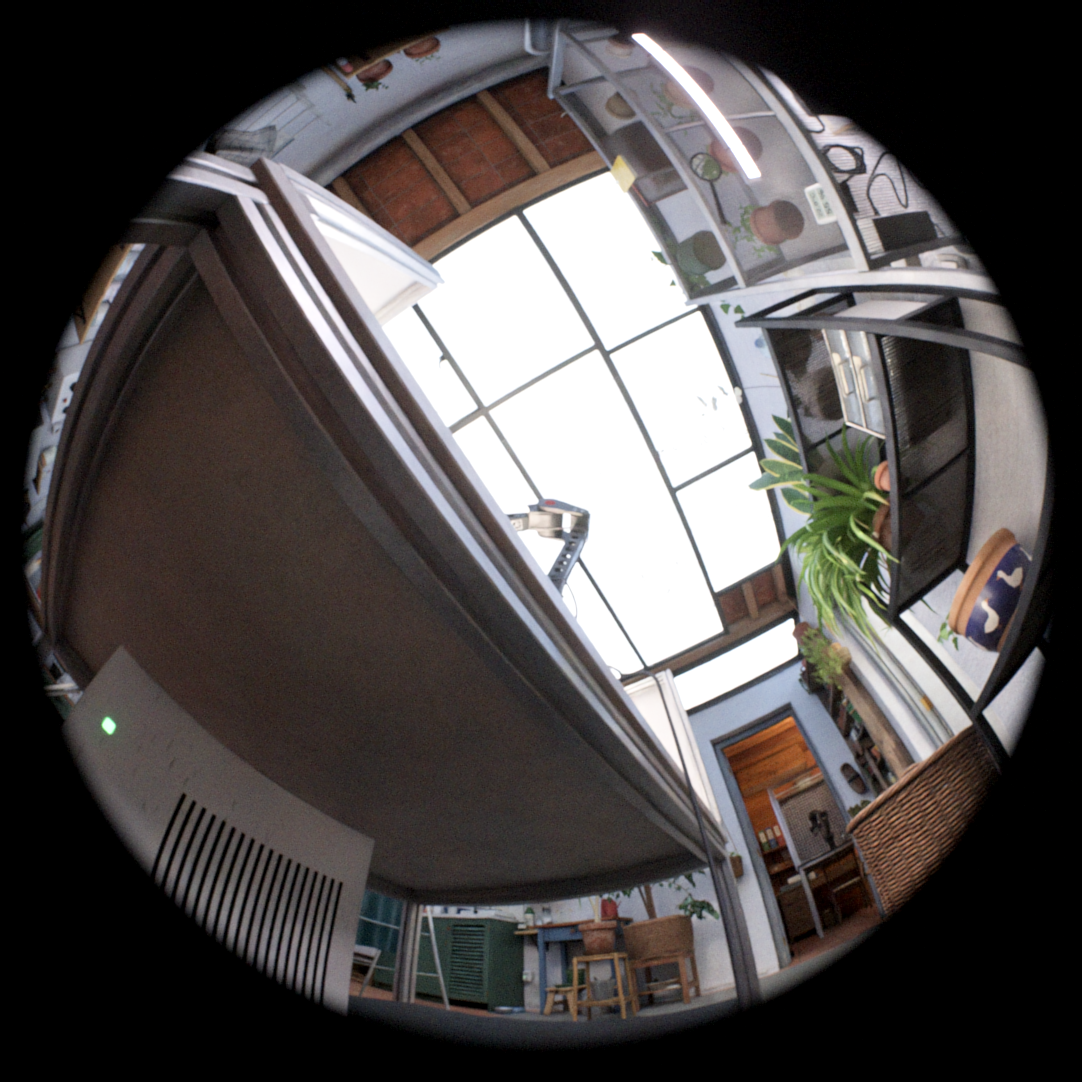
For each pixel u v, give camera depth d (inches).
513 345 70.49
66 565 10.65
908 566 27.39
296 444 9.66
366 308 8.76
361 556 11.44
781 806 125.74
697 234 34.91
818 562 33.50
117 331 5.57
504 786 18.45
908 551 26.44
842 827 100.04
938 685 49.67
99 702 5.36
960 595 19.11
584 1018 38.82
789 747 169.19
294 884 7.80
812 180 21.97
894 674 60.02
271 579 11.82
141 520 10.49
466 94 38.65
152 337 6.90
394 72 27.67
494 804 19.69
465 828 21.89
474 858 25.78
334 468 8.10
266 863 7.52
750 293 26.10
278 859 8.00
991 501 21.08
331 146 40.06
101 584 12.05
